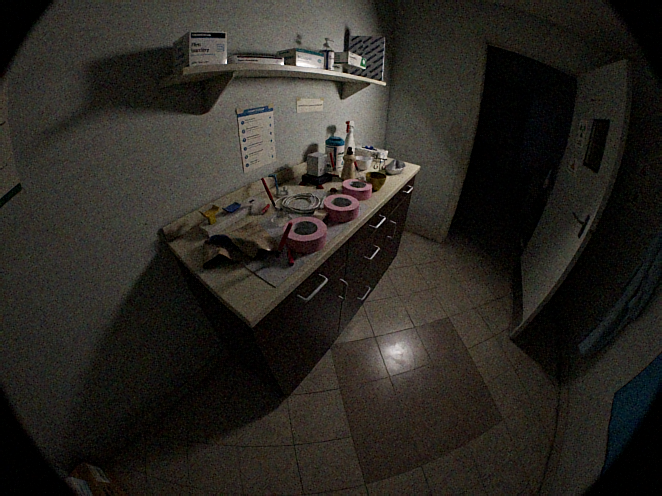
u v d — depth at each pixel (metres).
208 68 0.402
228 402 0.948
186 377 0.921
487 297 1.615
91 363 0.428
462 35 1.133
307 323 0.806
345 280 0.988
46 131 0.195
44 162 0.221
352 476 0.653
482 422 0.799
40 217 0.247
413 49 1.440
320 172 1.074
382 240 1.298
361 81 1.066
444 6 1.040
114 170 0.443
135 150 0.482
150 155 0.534
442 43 1.273
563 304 1.280
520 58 1.689
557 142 2.053
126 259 0.558
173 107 0.530
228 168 0.825
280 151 1.031
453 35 1.176
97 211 0.428
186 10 0.360
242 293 0.533
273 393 1.037
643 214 0.401
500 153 3.889
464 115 1.524
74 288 0.383
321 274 0.753
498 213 2.927
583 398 0.481
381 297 1.658
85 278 0.421
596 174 0.617
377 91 1.595
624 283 0.488
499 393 0.927
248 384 1.062
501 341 1.249
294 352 0.805
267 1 0.554
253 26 0.589
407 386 1.080
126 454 0.443
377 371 1.174
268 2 0.560
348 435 0.853
